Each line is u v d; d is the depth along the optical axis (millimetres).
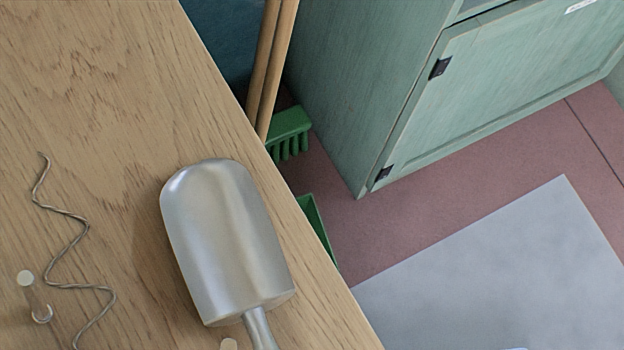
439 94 1342
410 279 1645
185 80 746
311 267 692
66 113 716
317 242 702
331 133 1666
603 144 1841
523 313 1649
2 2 752
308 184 1696
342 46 1466
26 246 663
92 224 680
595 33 1533
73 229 675
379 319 1603
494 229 1714
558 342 1633
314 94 1661
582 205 1768
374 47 1366
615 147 1843
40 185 686
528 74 1532
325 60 1551
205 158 718
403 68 1311
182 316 660
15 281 650
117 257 672
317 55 1573
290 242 699
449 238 1692
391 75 1355
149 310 658
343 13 1411
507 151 1795
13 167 689
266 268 671
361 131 1541
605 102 1889
